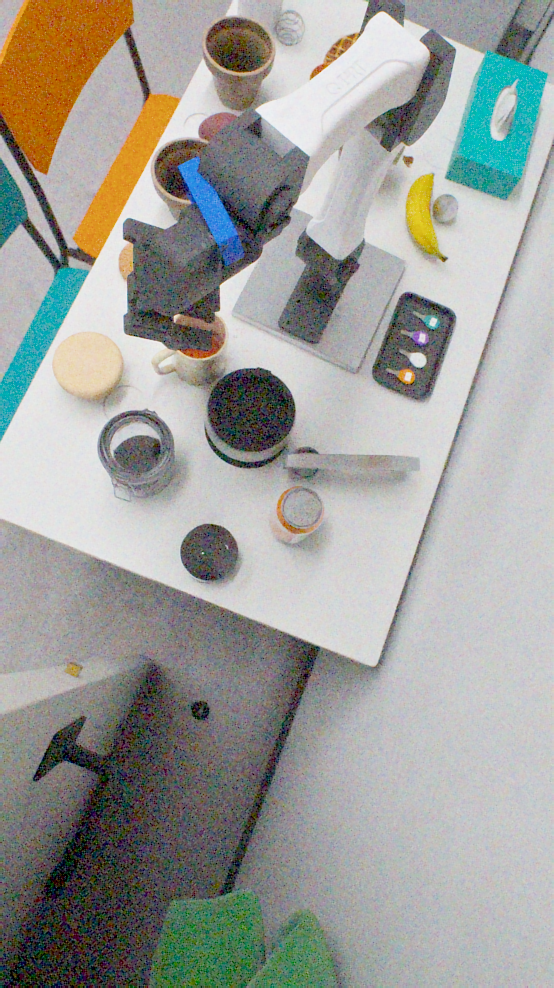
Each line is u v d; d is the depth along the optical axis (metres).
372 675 1.050
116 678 0.911
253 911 0.686
